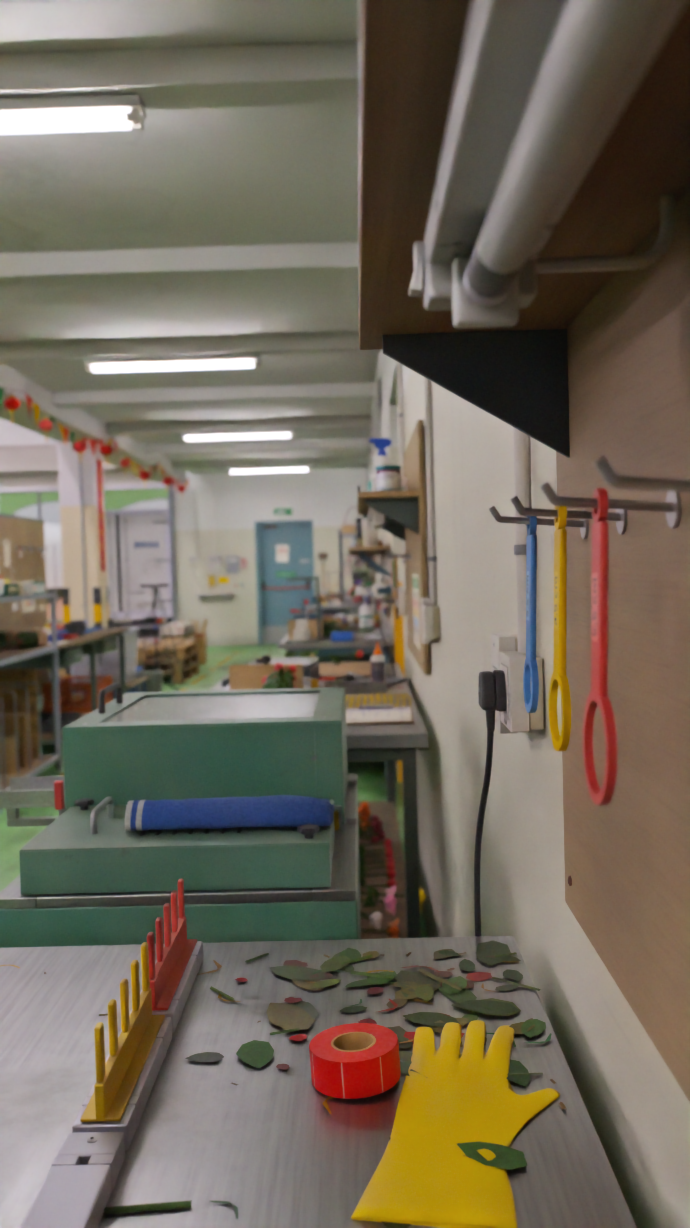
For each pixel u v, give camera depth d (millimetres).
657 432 642
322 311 6842
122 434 11727
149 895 1435
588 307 818
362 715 3130
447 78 430
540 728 1195
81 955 1241
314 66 3331
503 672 1223
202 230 5145
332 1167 788
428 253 555
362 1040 937
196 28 3227
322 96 3451
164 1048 970
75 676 8943
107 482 17854
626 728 737
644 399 669
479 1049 964
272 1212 735
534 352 901
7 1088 924
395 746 2810
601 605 602
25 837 5216
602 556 601
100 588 11552
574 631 906
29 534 8752
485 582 1724
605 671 603
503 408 903
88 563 11499
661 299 626
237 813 1502
